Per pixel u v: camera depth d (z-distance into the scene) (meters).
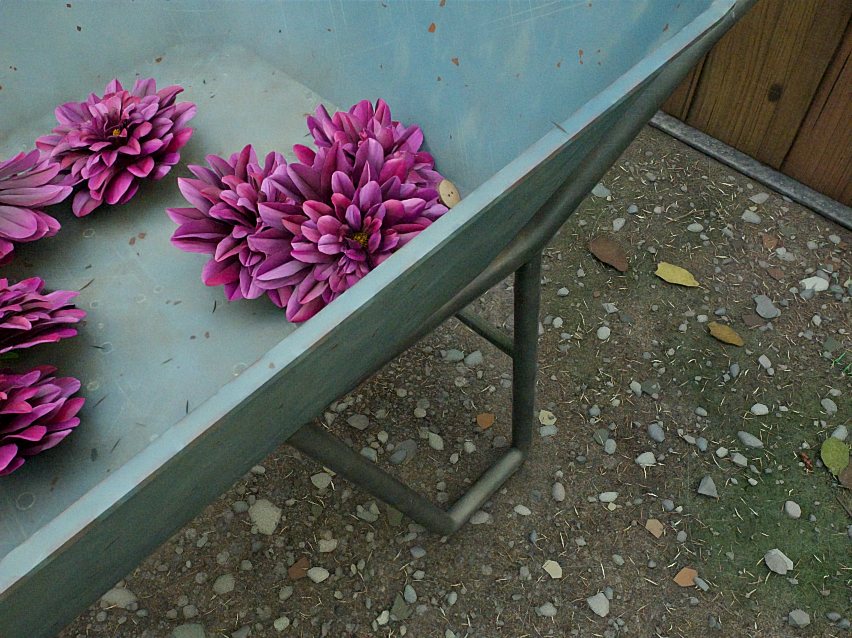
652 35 0.532
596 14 0.563
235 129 0.742
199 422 0.300
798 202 1.200
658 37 0.527
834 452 0.955
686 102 1.259
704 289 1.105
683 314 1.081
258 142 0.731
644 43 0.538
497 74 0.630
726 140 1.259
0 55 0.706
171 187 0.696
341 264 0.563
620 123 0.652
